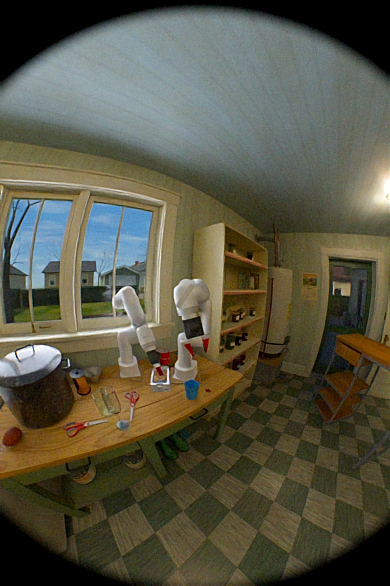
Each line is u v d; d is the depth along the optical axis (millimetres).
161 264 1025
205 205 1277
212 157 685
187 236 1181
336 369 1456
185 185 1071
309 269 1787
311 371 1824
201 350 1197
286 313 1756
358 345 711
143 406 511
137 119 290
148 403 538
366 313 1131
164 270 1050
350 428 498
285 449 632
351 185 439
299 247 1866
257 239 2067
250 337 1762
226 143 525
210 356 1126
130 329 773
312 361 1710
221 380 786
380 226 606
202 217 1270
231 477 474
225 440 894
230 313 1678
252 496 284
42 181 278
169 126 382
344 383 812
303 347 1876
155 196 881
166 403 561
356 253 1116
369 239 905
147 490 324
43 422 168
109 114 205
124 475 334
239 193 1174
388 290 757
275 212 1418
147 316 1111
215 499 299
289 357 2053
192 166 803
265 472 461
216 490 371
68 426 236
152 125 355
